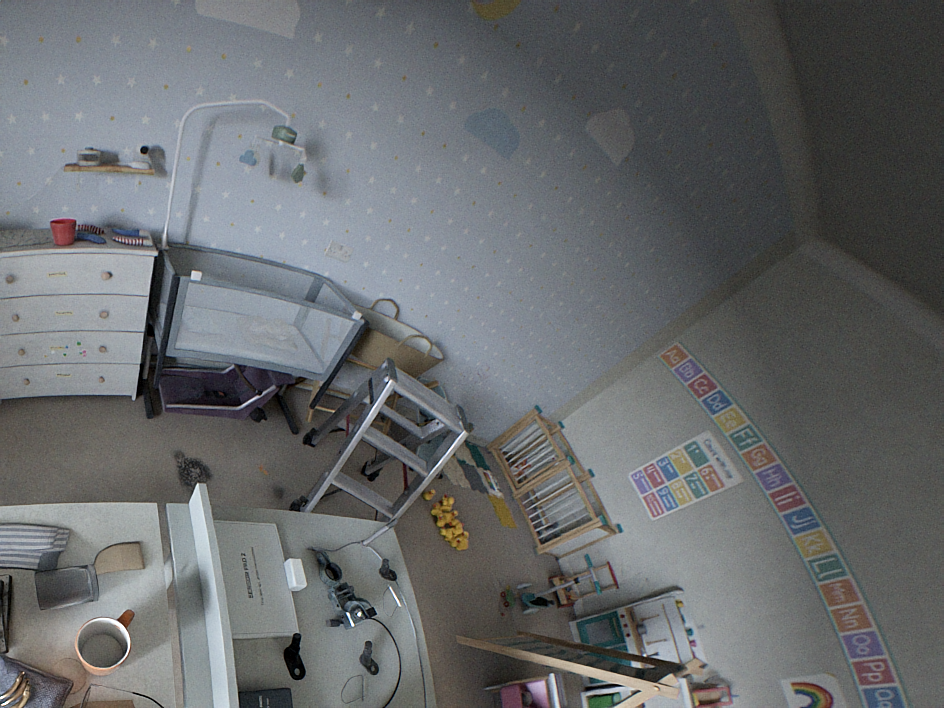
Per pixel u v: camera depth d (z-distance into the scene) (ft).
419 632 2.045
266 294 3.102
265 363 4.225
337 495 5.336
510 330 3.278
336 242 3.027
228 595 1.990
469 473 6.058
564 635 5.002
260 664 1.923
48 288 3.433
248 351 4.063
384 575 2.112
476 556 5.307
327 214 2.651
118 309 3.822
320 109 1.345
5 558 2.000
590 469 4.175
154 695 1.849
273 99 1.367
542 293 2.330
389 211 2.307
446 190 1.704
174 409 5.502
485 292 2.855
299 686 1.897
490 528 5.620
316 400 4.769
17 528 2.058
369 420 3.379
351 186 2.153
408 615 2.076
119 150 2.173
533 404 4.637
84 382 5.148
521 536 5.725
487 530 5.584
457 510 5.624
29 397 5.585
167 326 3.719
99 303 3.717
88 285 3.433
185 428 5.510
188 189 2.666
